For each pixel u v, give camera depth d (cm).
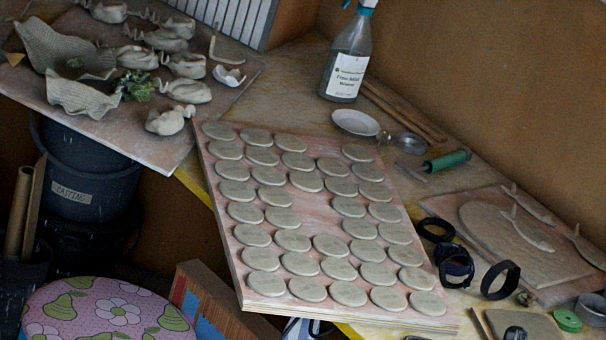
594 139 264.6
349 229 241.9
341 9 307.4
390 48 298.8
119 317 258.7
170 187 344.9
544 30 268.5
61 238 317.6
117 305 261.6
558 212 274.0
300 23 304.8
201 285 268.5
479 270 248.6
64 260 322.3
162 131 250.7
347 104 287.8
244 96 277.4
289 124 273.2
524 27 271.9
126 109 257.5
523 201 270.6
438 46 288.8
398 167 271.6
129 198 322.8
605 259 260.7
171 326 260.9
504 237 257.3
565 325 239.8
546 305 244.1
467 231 256.4
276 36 297.2
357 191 253.6
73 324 252.9
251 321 263.6
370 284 230.8
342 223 243.2
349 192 252.6
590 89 263.2
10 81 253.6
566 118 268.5
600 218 266.9
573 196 270.6
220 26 297.7
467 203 263.9
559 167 271.8
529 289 246.3
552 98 270.1
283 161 255.5
